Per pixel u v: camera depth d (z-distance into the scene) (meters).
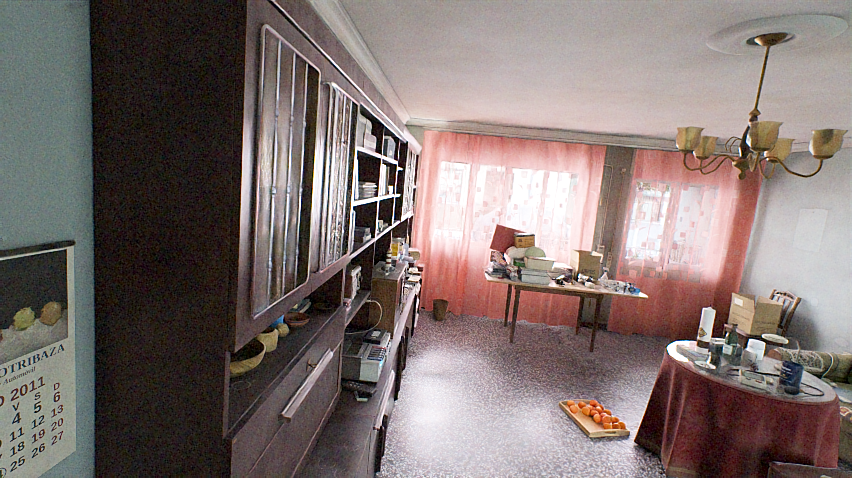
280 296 1.075
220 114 0.792
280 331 1.385
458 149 5.500
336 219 1.534
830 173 4.401
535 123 5.055
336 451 1.637
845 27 1.801
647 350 5.148
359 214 2.533
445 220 5.693
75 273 0.813
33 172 0.713
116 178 0.822
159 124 0.803
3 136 0.661
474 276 5.685
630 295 4.690
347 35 2.379
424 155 5.594
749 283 5.363
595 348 5.040
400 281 3.006
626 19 1.912
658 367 4.651
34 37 0.693
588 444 3.082
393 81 3.565
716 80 2.701
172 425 0.884
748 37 1.948
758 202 5.355
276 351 1.313
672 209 5.577
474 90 3.610
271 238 0.970
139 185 0.821
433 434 3.016
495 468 2.719
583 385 4.028
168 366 0.867
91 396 0.883
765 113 3.479
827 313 4.271
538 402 3.619
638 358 4.857
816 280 4.430
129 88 0.798
